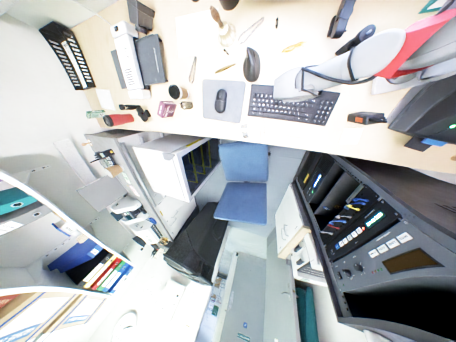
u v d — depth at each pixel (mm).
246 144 887
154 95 616
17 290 522
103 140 779
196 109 586
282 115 464
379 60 144
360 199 439
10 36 507
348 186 630
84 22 493
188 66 484
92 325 1041
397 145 380
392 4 236
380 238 344
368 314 388
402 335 239
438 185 368
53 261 732
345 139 434
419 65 123
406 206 278
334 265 514
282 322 926
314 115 428
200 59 455
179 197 916
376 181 387
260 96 451
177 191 876
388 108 338
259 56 393
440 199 296
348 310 376
